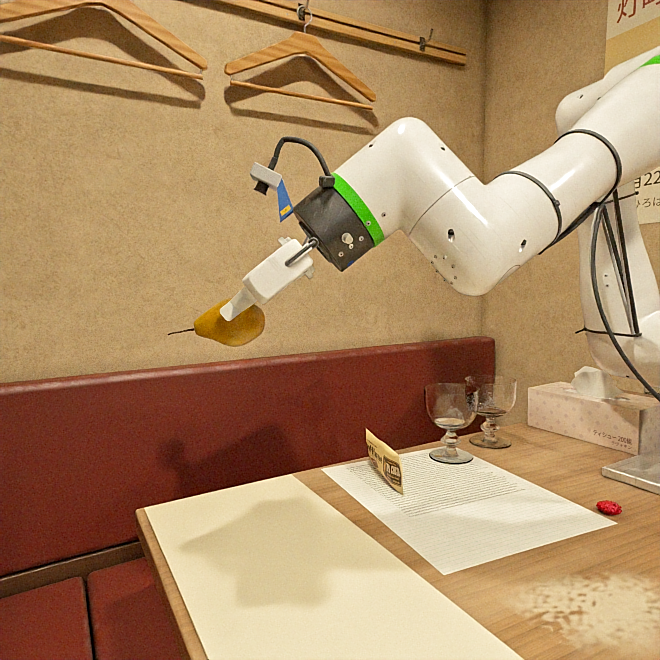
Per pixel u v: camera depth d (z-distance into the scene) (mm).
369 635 477
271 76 1329
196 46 1233
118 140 1164
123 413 1135
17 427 1039
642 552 619
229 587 554
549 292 1521
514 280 1631
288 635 479
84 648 889
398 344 1545
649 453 907
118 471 1139
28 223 1092
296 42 1311
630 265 876
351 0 1426
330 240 582
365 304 1523
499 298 1689
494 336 1718
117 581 1077
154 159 1204
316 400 1373
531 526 681
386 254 1547
